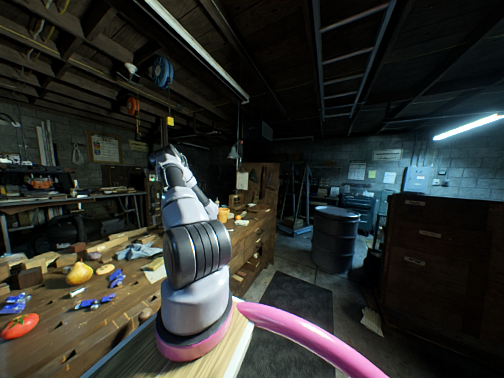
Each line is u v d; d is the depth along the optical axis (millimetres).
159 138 3993
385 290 1495
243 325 346
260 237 1715
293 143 4432
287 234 3299
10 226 2733
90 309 491
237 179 2252
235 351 296
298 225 3340
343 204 3511
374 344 1173
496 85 1611
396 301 1433
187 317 276
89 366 389
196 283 292
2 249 2225
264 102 2471
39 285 579
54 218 1897
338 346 296
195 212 352
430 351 1142
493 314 1182
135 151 4361
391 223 1515
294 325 325
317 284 1801
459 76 1667
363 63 1544
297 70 1689
